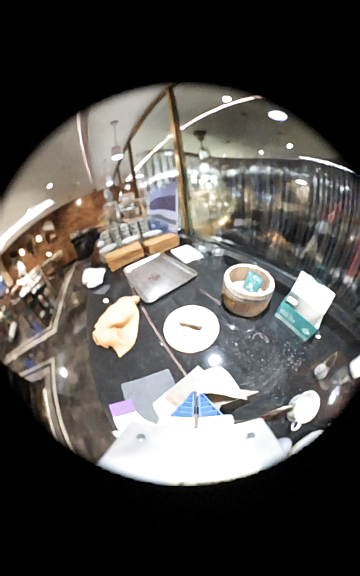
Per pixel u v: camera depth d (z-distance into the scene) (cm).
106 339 32.3
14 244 157.4
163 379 27.2
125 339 36.3
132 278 66.1
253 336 33.8
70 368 90.2
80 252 369.0
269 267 51.2
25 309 102.2
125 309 42.0
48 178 67.8
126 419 17.0
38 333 123.7
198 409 8.5
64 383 71.7
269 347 29.6
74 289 227.1
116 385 25.0
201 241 82.0
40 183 61.4
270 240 317.1
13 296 182.3
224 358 30.3
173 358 32.1
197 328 37.4
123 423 15.8
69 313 166.6
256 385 22.1
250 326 36.8
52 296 218.0
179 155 54.2
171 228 100.6
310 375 17.7
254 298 33.6
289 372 21.6
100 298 56.3
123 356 32.8
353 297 37.6
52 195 134.8
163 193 91.8
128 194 115.1
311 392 11.6
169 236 91.5
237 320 39.5
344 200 49.3
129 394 23.2
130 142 90.4
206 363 29.9
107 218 141.0
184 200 75.9
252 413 16.3
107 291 60.2
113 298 55.3
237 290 35.8
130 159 109.4
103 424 48.1
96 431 38.7
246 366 27.1
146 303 50.7
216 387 13.4
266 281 40.7
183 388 15.9
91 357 31.5
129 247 81.5
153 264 75.5
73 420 38.2
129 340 36.6
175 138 45.0
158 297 50.0
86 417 48.2
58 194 153.6
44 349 101.3
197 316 41.0
